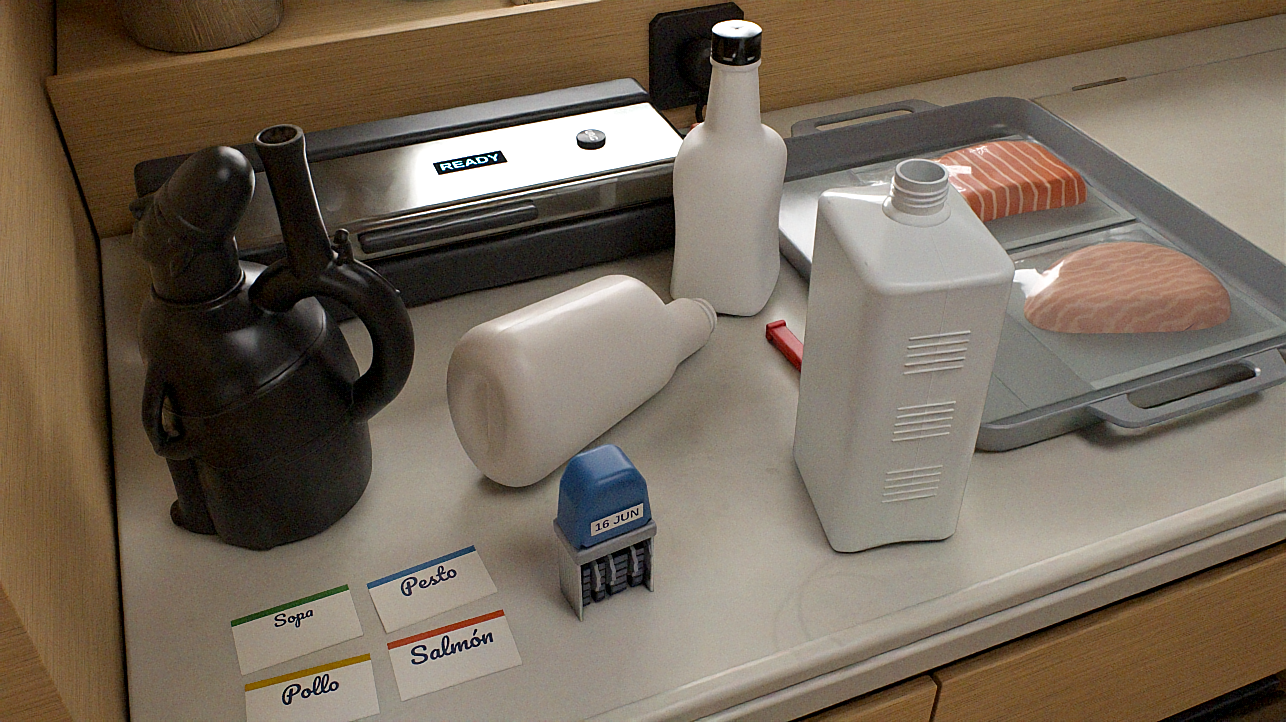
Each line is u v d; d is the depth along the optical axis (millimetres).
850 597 603
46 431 541
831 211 564
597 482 541
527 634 584
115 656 568
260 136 533
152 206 546
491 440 645
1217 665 755
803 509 653
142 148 857
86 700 486
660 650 576
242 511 608
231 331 567
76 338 688
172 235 543
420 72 906
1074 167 953
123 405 727
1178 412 674
